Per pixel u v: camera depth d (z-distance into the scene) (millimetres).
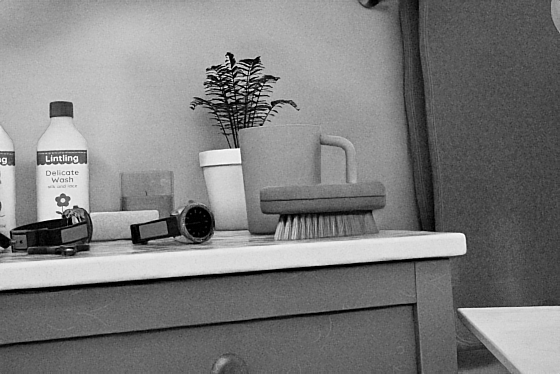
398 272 691
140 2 1157
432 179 1179
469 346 1160
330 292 665
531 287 1227
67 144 996
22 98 1081
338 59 1261
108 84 1126
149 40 1155
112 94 1126
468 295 1180
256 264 633
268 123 1205
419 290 696
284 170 849
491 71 1241
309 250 650
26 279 570
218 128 1176
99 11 1134
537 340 640
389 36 1300
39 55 1096
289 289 653
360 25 1283
